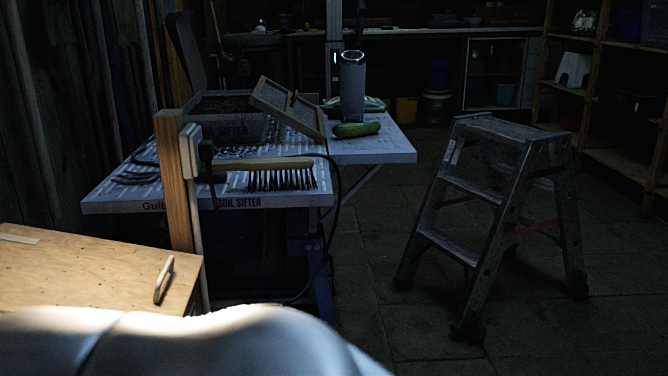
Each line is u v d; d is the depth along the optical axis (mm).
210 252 1538
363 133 1496
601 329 1951
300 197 1080
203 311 1093
